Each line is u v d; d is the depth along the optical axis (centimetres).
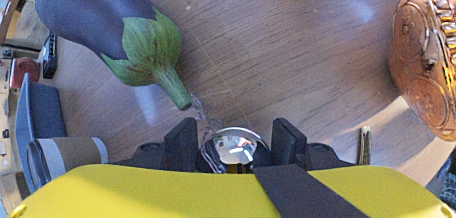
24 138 20.0
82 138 14.8
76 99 19.0
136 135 16.6
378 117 11.7
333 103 12.7
